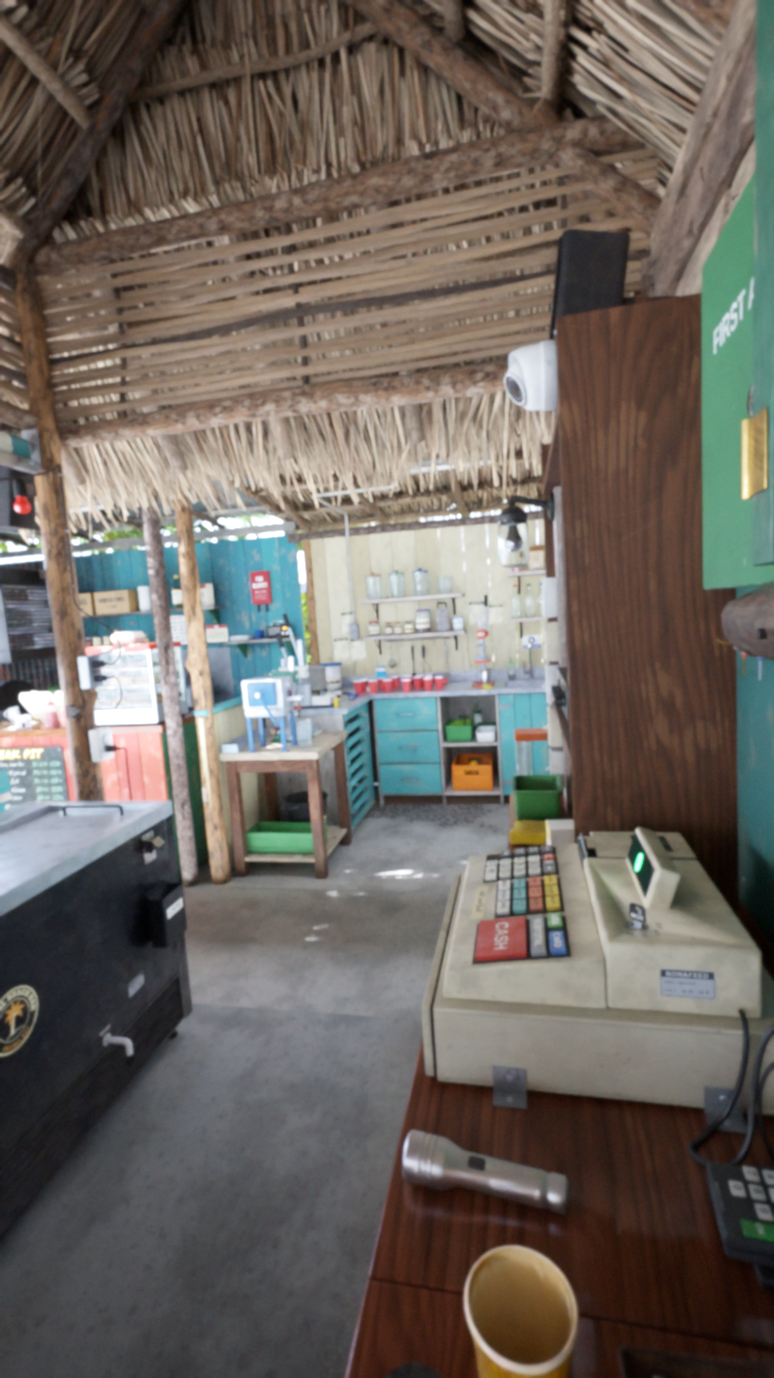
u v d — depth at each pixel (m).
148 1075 2.099
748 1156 0.659
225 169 2.151
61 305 2.228
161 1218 1.593
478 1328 0.457
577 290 1.472
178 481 2.985
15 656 2.177
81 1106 1.768
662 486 1.070
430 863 3.678
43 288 2.230
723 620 0.444
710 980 0.715
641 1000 0.735
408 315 1.976
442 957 0.892
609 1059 0.732
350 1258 1.461
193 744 3.850
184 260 2.112
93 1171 1.745
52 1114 1.660
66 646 2.282
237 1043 2.224
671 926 0.763
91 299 2.209
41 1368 1.295
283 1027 2.292
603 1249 0.576
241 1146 1.789
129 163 2.219
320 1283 1.412
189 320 2.133
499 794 4.633
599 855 0.986
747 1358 0.490
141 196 2.232
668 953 0.722
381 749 4.762
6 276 2.103
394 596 5.214
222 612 5.617
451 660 5.179
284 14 2.036
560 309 1.480
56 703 3.790
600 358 1.066
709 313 0.708
